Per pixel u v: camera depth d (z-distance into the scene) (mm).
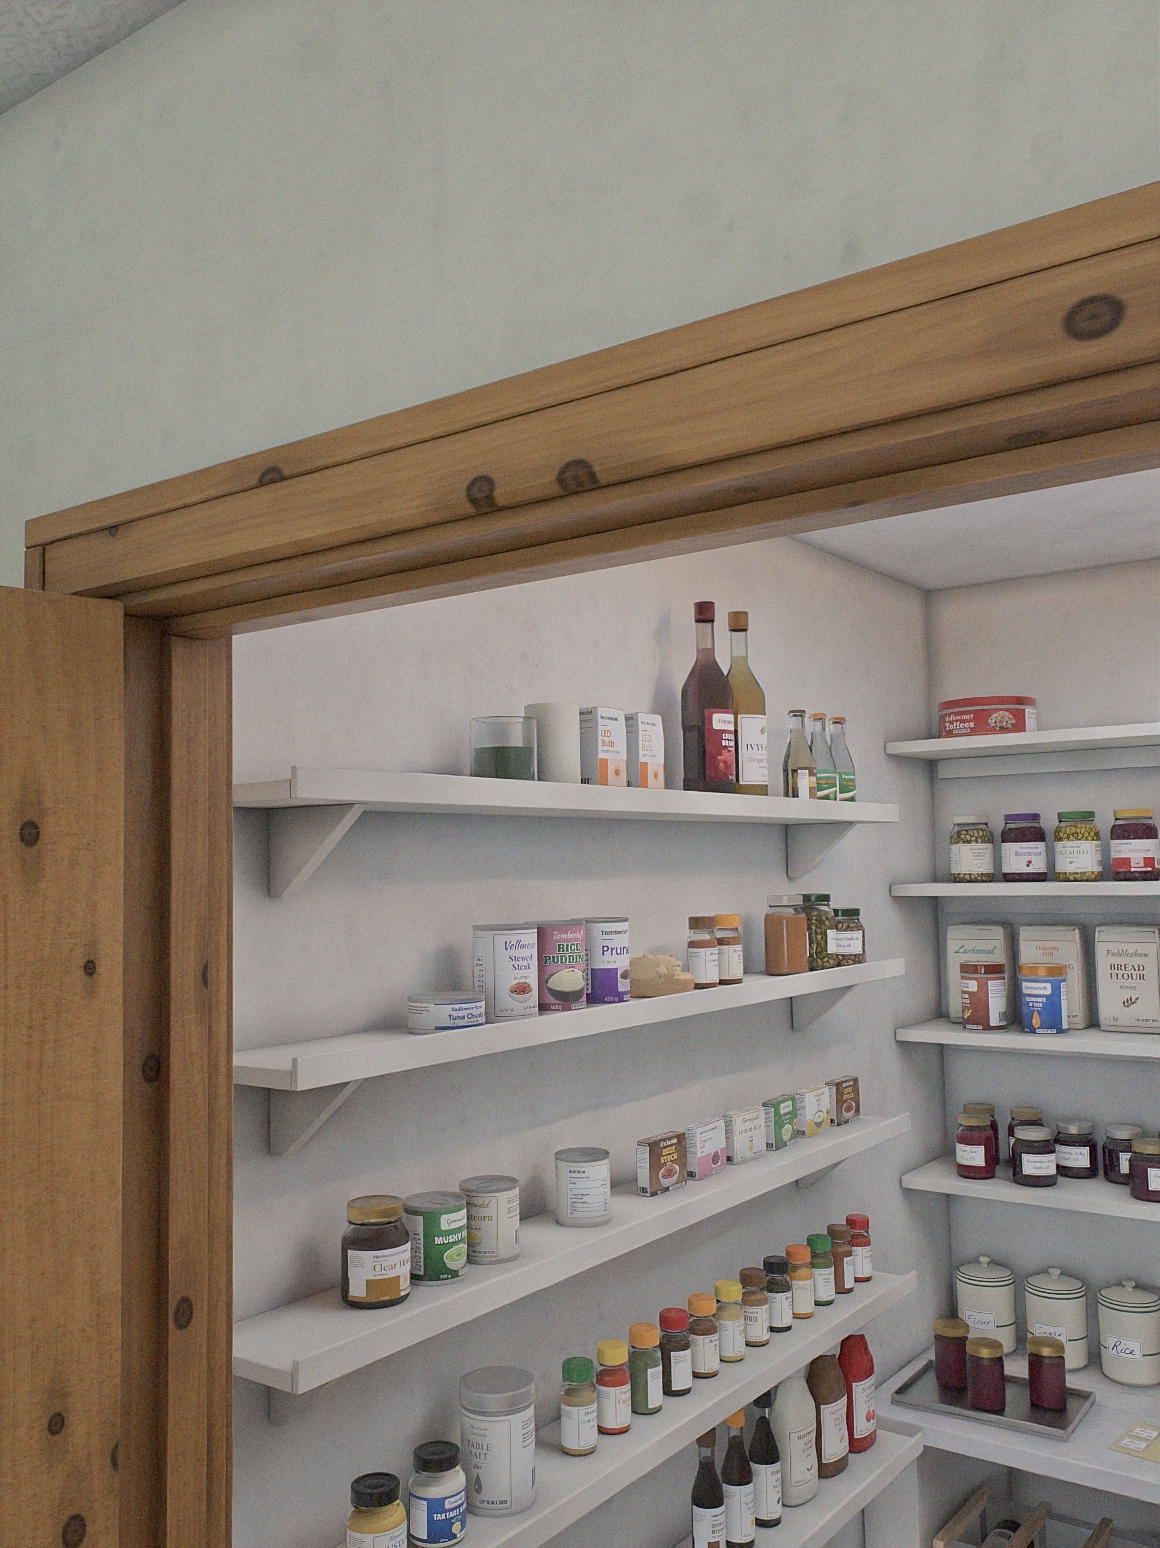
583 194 686
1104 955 2525
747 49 632
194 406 867
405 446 731
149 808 931
